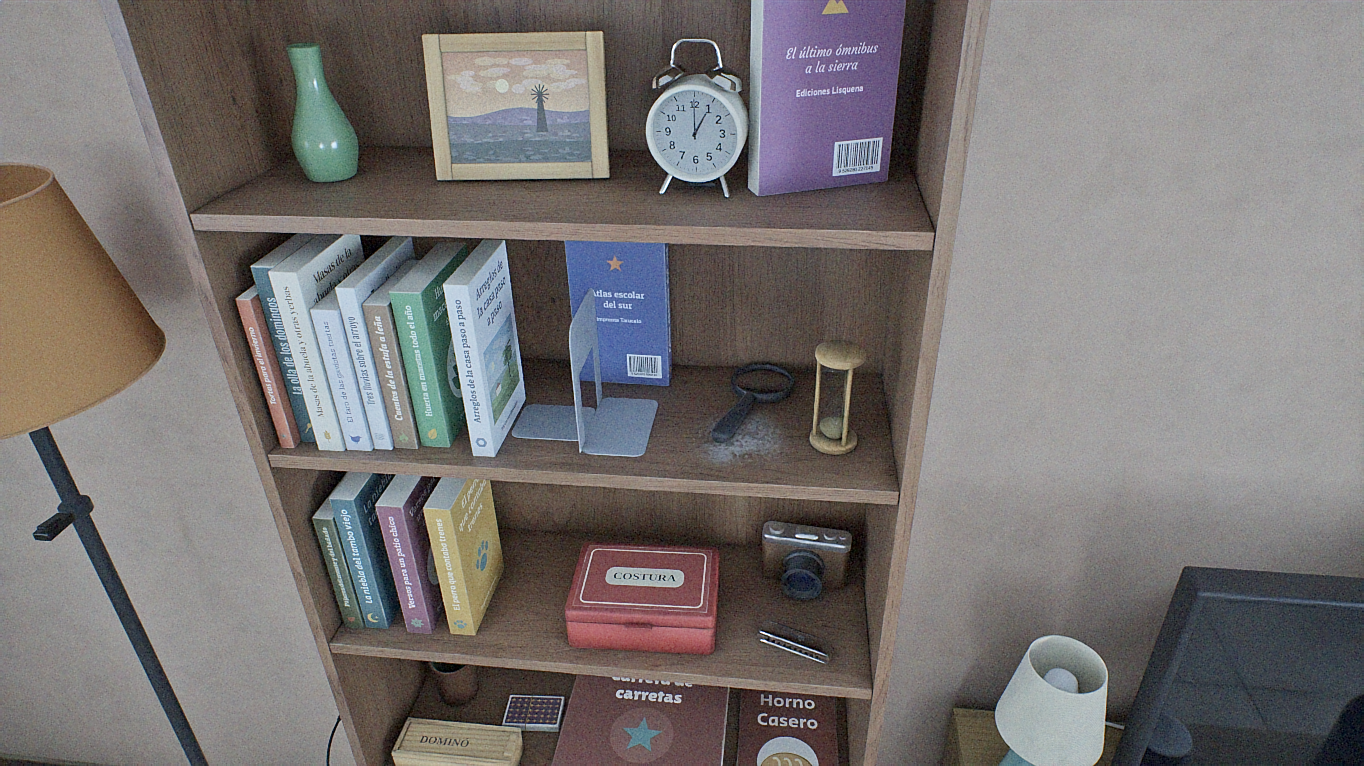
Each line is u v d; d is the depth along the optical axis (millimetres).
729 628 1182
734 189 896
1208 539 1255
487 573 1218
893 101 866
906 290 950
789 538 1220
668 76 821
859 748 1214
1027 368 1152
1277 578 1018
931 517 1296
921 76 909
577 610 1123
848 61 832
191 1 852
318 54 893
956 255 1084
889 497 933
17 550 1592
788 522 1299
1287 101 949
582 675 1453
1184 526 1249
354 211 858
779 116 839
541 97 906
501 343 1003
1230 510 1225
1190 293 1072
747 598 1231
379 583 1159
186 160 855
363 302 931
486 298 946
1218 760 1136
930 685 1478
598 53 888
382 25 999
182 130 848
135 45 783
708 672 1117
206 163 885
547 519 1355
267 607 1587
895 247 789
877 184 902
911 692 1492
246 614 1604
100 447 1434
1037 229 1055
